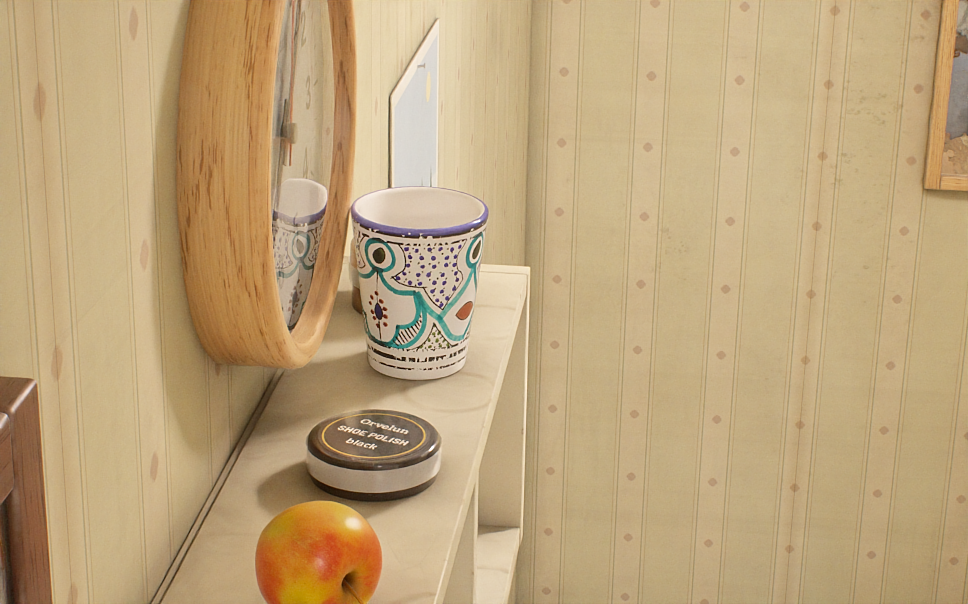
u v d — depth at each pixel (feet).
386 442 3.587
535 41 9.687
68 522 2.754
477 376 4.063
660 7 9.554
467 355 4.164
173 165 3.194
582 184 9.923
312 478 3.598
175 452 3.316
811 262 9.928
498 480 4.822
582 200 9.953
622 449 10.423
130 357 3.012
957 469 10.239
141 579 3.151
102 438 2.892
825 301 9.994
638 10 9.572
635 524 10.573
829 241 9.878
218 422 3.611
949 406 10.119
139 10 2.949
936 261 9.850
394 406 3.918
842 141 9.686
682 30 9.582
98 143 2.787
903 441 10.219
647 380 10.265
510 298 4.473
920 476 10.278
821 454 10.299
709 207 9.888
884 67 9.531
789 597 10.622
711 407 10.277
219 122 3.195
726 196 9.857
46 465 2.643
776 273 9.971
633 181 9.886
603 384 10.302
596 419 10.379
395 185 5.501
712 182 9.839
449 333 4.007
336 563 3.029
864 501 10.367
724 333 10.121
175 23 3.154
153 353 3.141
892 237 9.832
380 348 4.031
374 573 3.102
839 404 10.187
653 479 10.465
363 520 3.105
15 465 2.276
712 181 9.837
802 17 9.490
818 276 9.951
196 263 3.280
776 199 9.832
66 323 2.692
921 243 9.825
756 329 10.092
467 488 3.598
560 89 9.759
